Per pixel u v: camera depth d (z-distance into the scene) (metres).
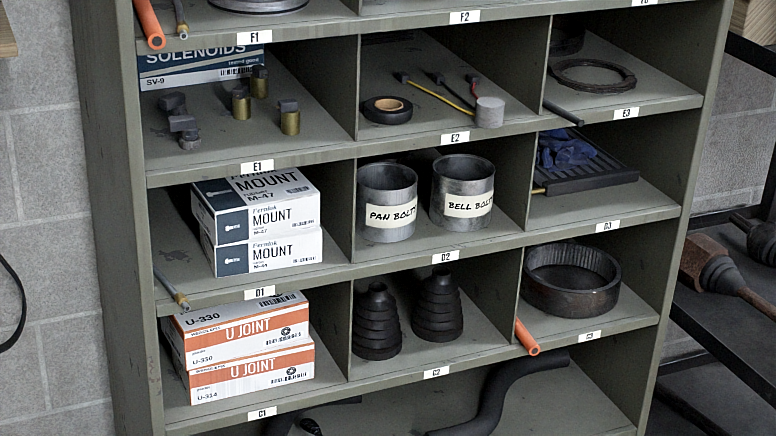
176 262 1.528
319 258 1.540
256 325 1.569
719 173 2.401
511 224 1.672
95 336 1.933
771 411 2.496
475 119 1.516
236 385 1.599
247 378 1.601
